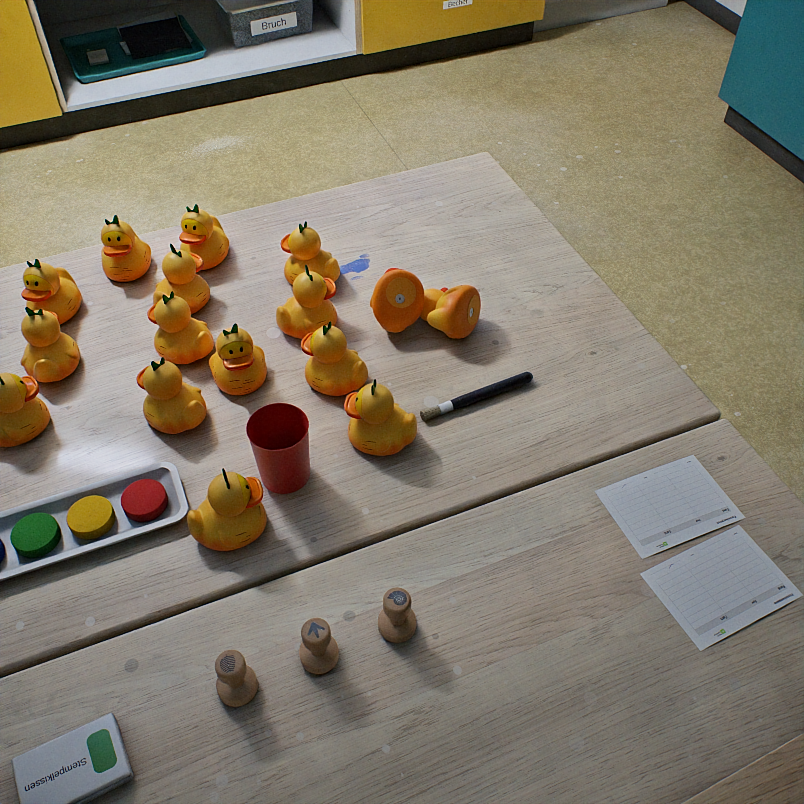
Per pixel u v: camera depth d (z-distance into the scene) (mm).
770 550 984
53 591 952
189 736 843
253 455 1082
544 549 987
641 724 850
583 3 3186
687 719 853
